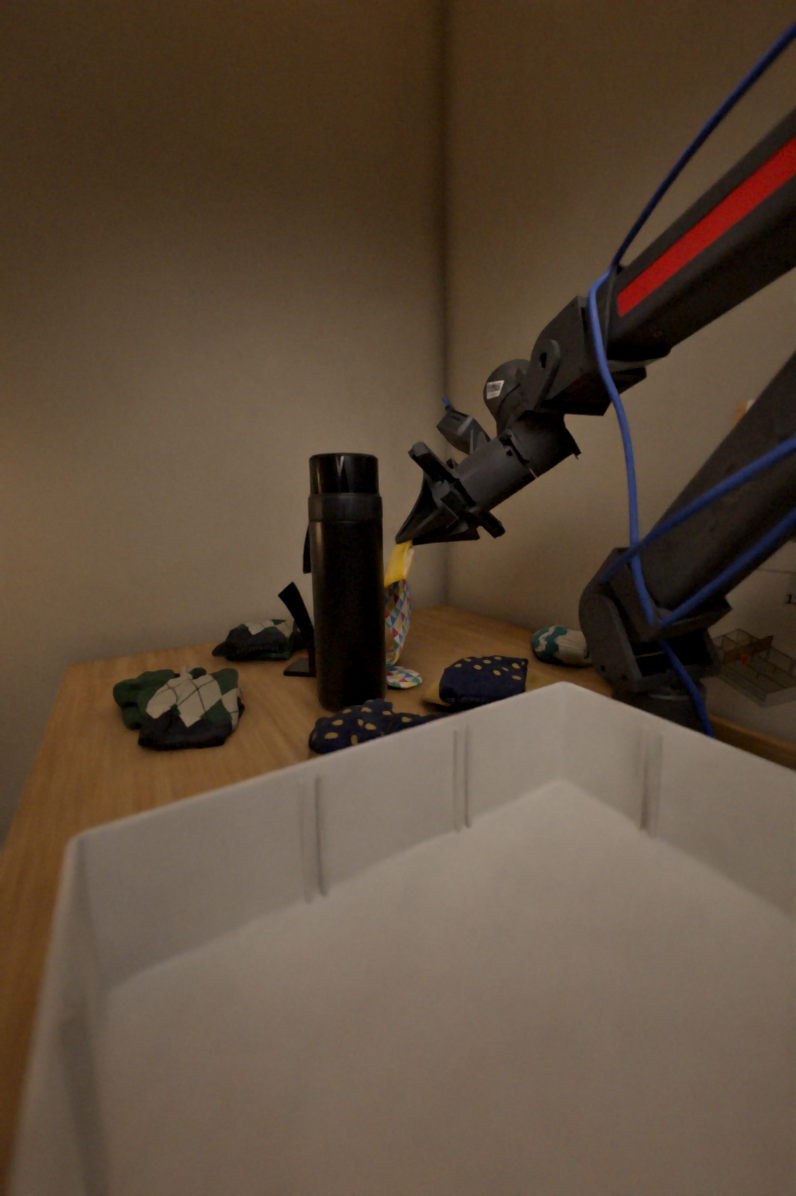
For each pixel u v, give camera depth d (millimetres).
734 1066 161
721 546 260
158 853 193
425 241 823
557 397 394
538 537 717
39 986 196
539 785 317
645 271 296
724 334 477
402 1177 136
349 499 409
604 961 198
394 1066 163
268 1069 162
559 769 326
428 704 462
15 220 543
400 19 752
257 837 215
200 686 418
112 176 584
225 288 666
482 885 239
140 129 593
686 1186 133
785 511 241
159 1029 175
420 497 481
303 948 206
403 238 800
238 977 194
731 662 388
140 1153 142
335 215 735
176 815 195
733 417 477
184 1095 156
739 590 399
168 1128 147
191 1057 166
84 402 597
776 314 438
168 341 637
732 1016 177
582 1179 135
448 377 871
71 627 618
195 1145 143
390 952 204
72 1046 121
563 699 319
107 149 579
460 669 443
